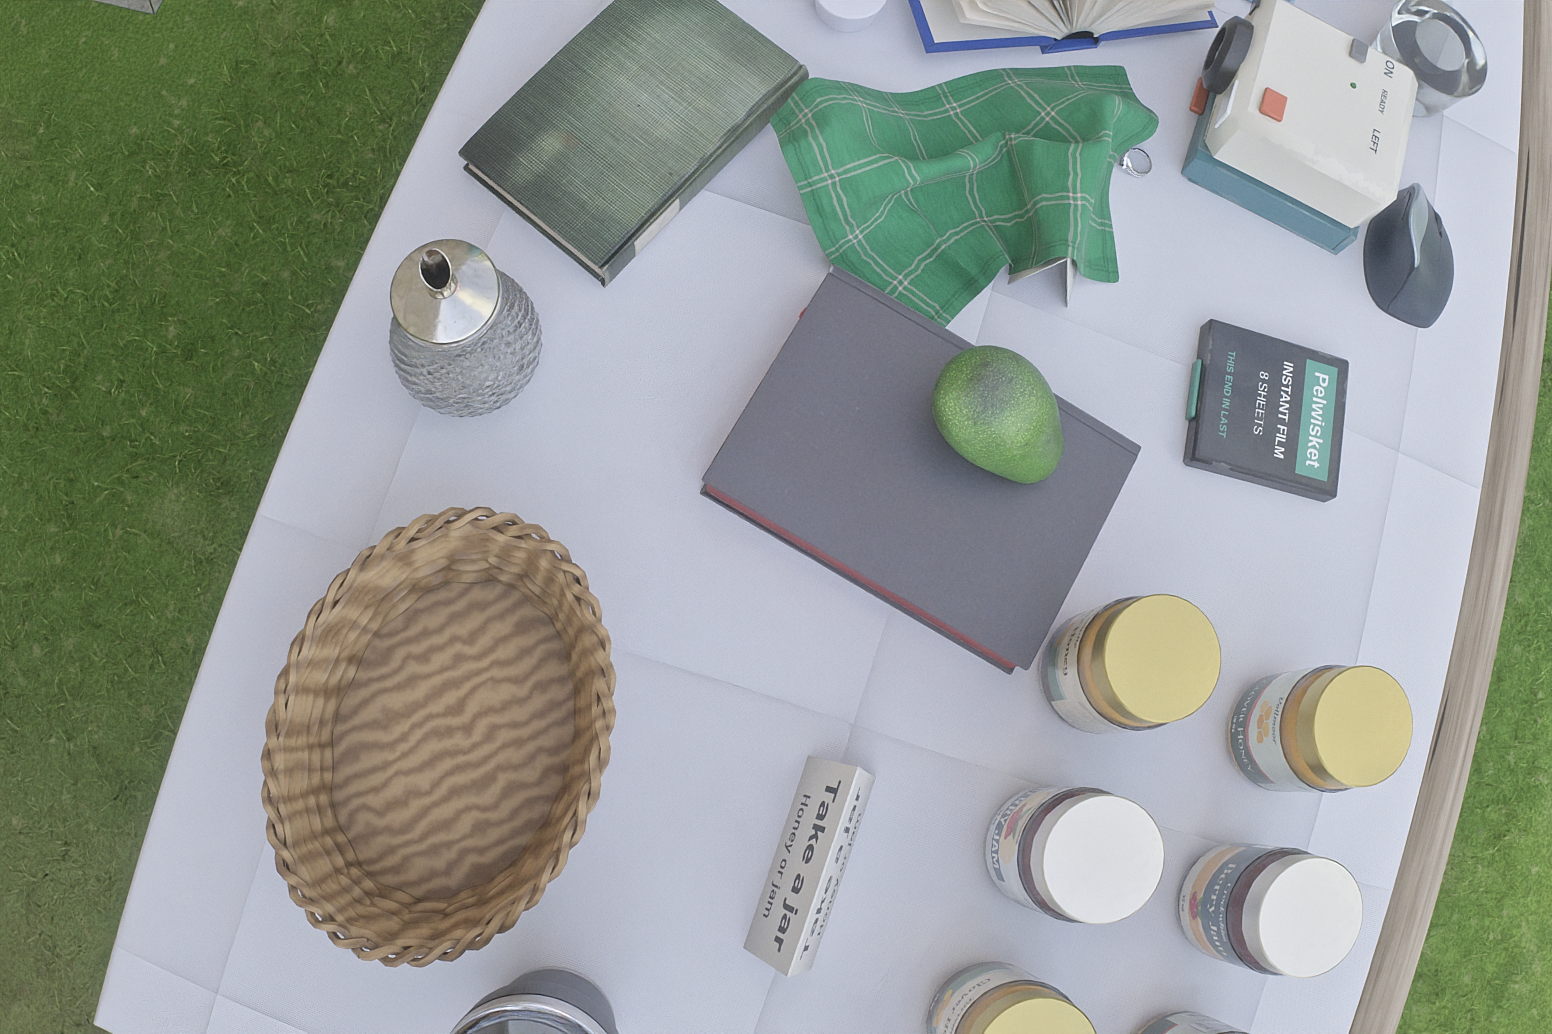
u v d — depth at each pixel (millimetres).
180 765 728
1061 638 744
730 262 816
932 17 832
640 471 786
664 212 790
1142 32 859
